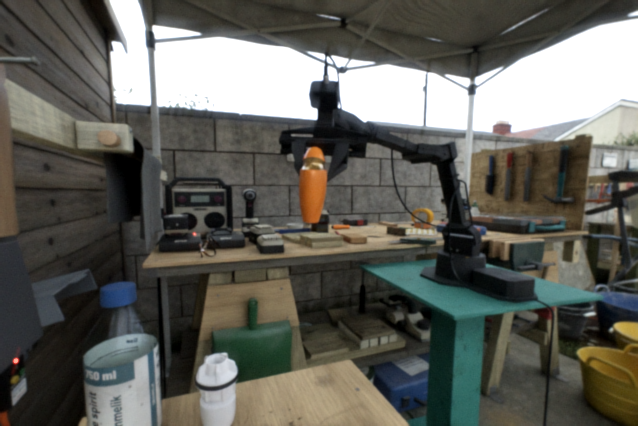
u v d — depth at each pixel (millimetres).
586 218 2966
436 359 884
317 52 1644
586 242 3010
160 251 928
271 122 1811
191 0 1391
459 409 841
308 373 509
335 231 1387
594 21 1406
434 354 892
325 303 2069
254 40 1531
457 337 811
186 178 1233
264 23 1536
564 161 1455
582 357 1379
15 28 713
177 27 1397
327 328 1290
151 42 1336
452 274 804
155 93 1368
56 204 870
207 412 373
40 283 593
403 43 1820
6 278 196
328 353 1132
